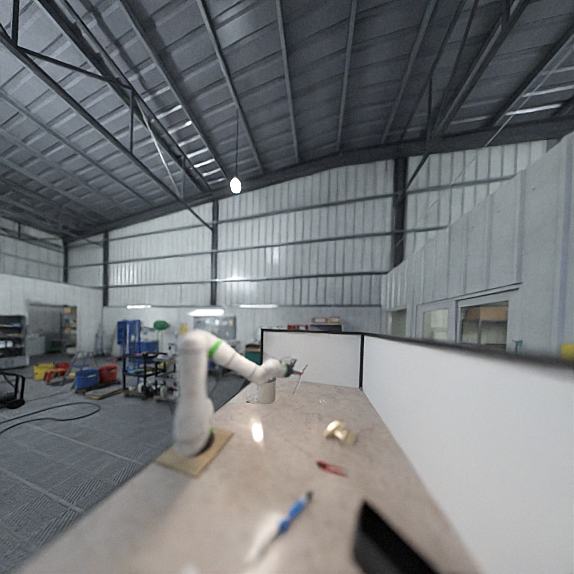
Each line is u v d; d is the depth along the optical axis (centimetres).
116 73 256.0
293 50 244.0
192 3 202.8
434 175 345.0
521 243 115.4
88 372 289.6
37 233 597.8
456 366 48.6
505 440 35.1
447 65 249.6
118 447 167.0
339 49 243.5
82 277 644.1
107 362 511.3
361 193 381.7
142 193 486.3
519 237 116.1
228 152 384.4
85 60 241.5
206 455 69.7
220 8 207.2
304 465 67.9
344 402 126.7
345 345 160.7
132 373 280.4
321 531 45.9
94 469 143.6
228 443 79.1
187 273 515.3
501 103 283.7
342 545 43.0
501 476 35.6
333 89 285.9
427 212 350.6
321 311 401.2
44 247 611.8
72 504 113.2
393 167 364.2
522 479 31.9
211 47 236.8
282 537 44.3
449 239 180.6
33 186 441.7
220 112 310.4
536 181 108.1
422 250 226.3
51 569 36.7
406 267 268.7
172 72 258.4
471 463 42.7
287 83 268.9
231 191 449.5
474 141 313.7
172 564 38.5
